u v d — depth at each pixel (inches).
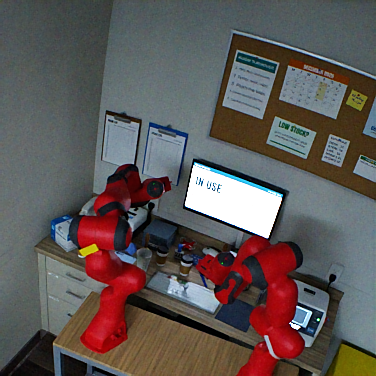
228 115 81.07
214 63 75.71
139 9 73.11
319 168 80.65
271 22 66.68
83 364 110.43
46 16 60.12
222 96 78.99
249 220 90.49
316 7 61.95
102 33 76.70
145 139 91.89
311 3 61.80
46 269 96.46
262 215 88.57
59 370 80.74
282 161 82.83
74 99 80.52
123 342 78.71
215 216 93.13
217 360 79.69
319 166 80.39
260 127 80.17
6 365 100.99
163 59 78.67
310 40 66.27
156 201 99.83
